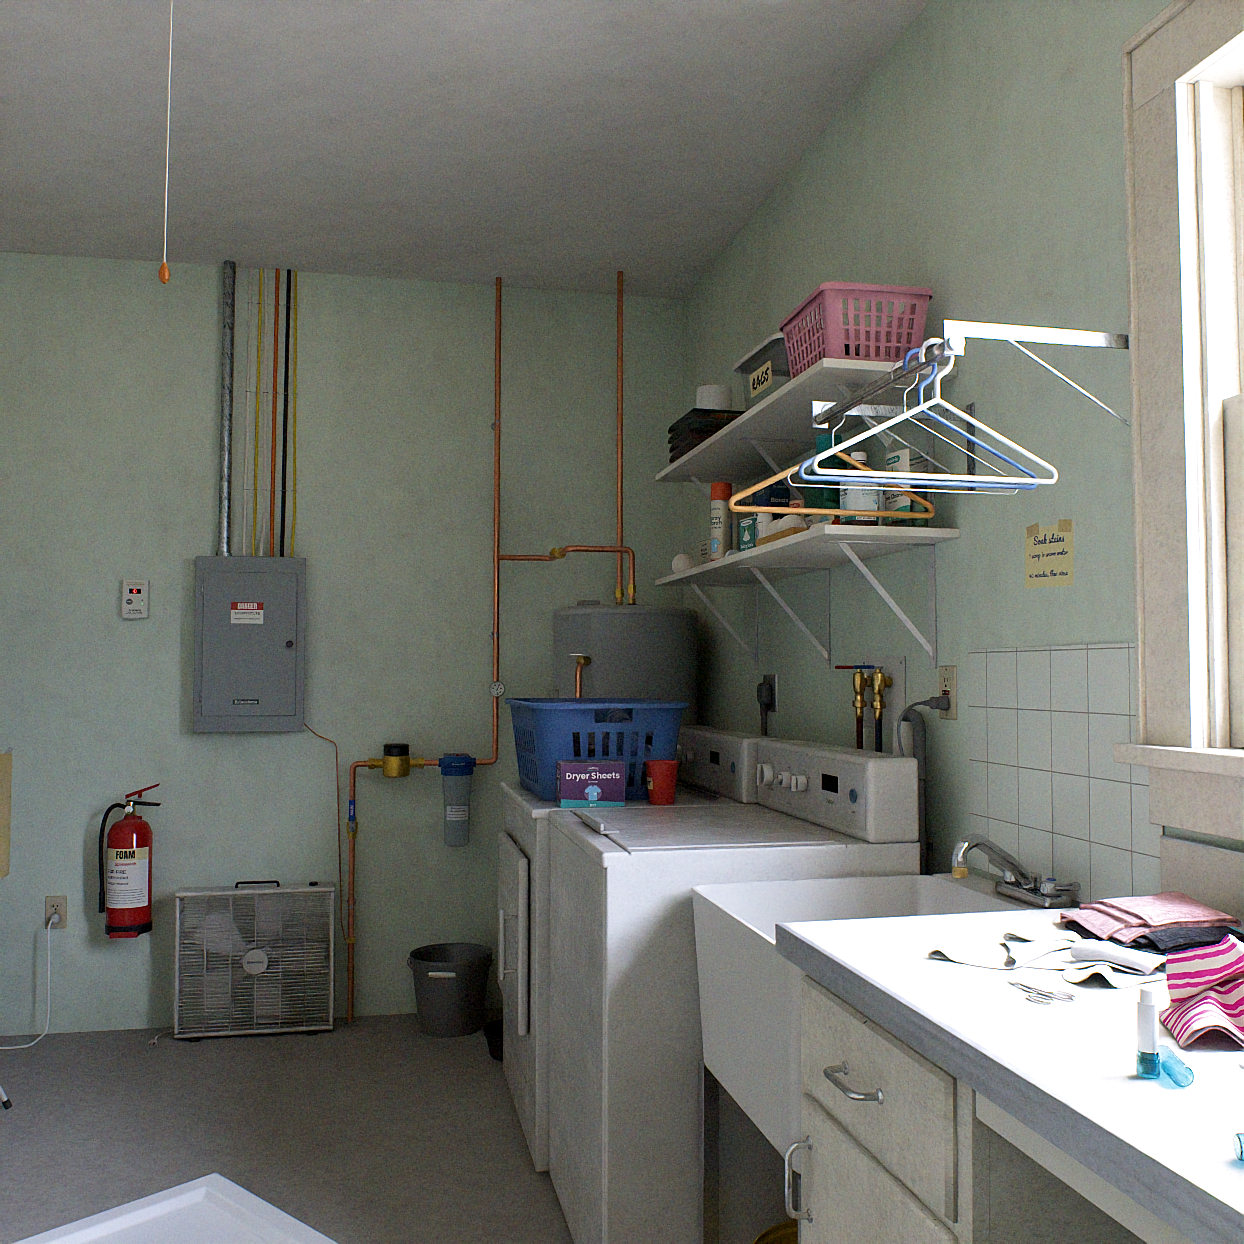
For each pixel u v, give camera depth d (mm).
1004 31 2173
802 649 3185
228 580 3966
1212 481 1640
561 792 2830
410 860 4166
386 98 2903
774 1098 1690
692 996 2148
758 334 3581
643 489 4415
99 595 3974
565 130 3078
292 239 3857
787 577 3307
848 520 2301
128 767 3971
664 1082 2130
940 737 2400
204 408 4076
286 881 4069
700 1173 2084
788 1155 1470
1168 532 1682
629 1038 2119
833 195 2996
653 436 4433
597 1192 2151
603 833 2360
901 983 1253
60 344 3979
